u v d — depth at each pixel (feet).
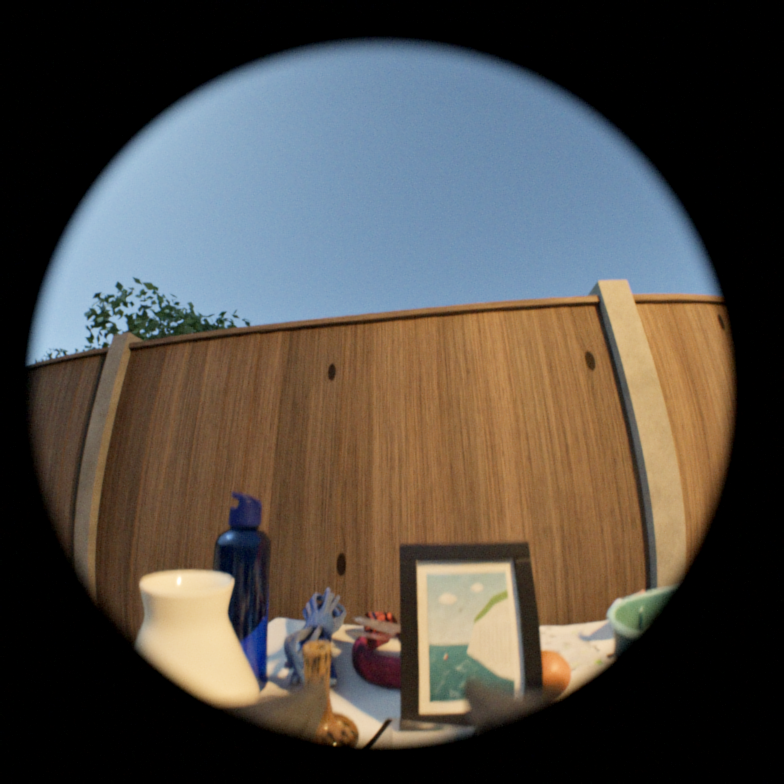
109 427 3.224
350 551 2.457
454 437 2.604
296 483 2.705
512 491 2.392
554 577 2.147
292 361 3.106
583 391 2.529
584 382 2.550
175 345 3.451
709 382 2.342
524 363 2.702
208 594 0.764
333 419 2.831
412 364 2.877
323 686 0.312
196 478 2.881
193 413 3.114
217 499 2.780
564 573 2.142
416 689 0.991
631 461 2.292
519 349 2.750
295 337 3.190
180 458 2.979
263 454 2.840
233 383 3.142
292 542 2.551
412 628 1.102
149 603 0.711
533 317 2.822
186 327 16.086
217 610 0.787
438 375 2.793
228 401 3.087
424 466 2.569
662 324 2.584
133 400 3.317
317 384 2.977
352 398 2.871
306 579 2.439
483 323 2.884
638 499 2.195
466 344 2.846
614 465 2.312
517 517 2.325
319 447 2.773
